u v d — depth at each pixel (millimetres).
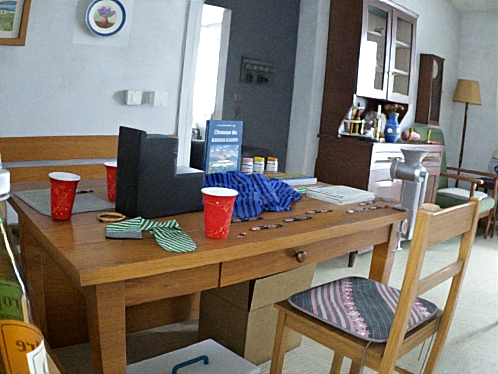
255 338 1657
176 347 1796
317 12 2827
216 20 7046
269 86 4837
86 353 1642
